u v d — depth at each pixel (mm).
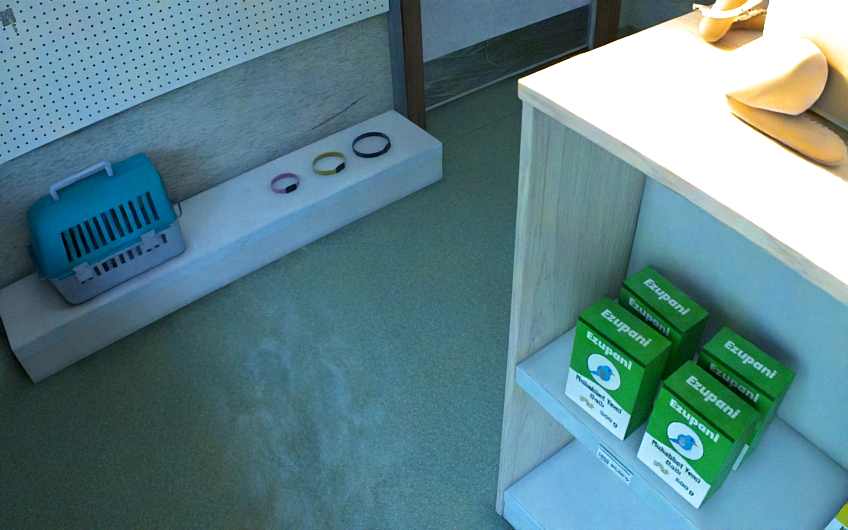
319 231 2096
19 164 1675
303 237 2070
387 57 2229
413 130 2253
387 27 2160
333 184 2067
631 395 917
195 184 2058
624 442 985
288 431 1633
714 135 684
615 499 1344
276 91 2051
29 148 1639
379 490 1516
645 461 952
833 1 610
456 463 1557
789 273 873
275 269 2025
